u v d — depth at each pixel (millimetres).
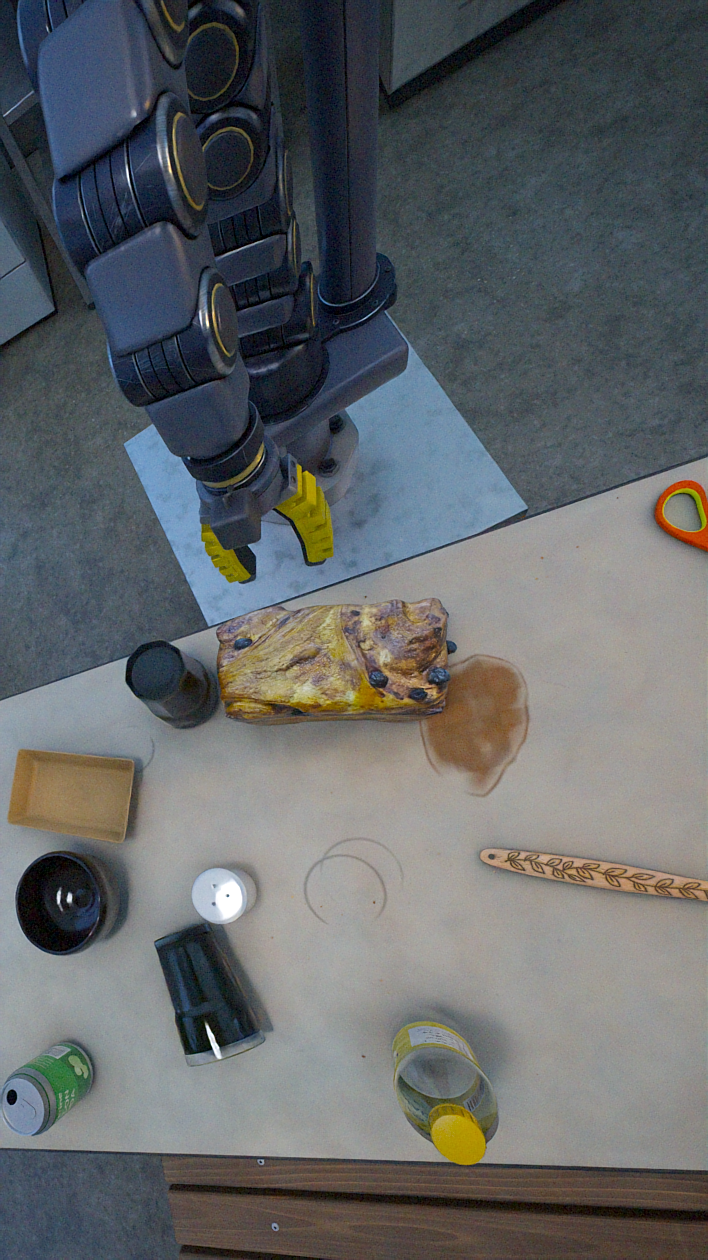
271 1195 854
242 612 826
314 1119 596
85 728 779
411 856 591
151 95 214
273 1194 856
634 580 542
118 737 755
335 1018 600
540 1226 715
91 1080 691
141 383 282
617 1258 682
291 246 494
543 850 544
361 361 619
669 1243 665
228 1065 640
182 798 706
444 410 745
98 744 767
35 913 719
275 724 658
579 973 520
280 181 447
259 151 420
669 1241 665
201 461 330
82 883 730
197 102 399
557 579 569
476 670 588
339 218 535
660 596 532
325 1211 817
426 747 598
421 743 601
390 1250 778
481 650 589
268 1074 621
